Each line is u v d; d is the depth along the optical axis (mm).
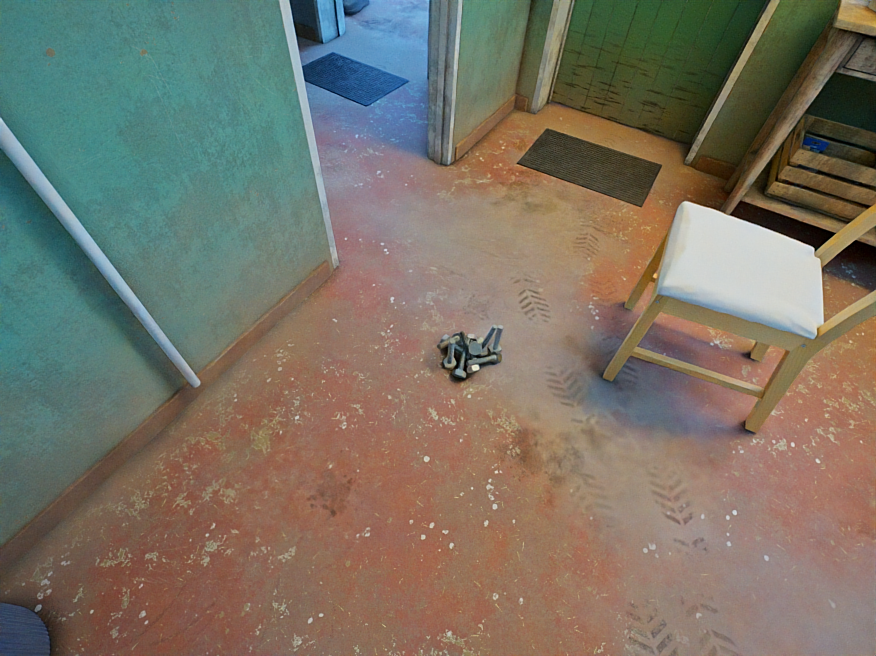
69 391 998
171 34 845
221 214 1130
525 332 1533
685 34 1976
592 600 1065
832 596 1086
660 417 1358
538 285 1665
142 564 1079
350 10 3121
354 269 1683
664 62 2086
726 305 1053
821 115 1773
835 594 1089
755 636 1032
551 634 1022
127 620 1011
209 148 1018
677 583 1092
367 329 1519
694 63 2027
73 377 991
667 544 1144
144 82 843
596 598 1067
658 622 1042
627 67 2181
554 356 1478
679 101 2158
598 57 2220
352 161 2097
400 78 2593
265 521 1145
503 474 1238
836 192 1577
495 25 1877
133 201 927
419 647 999
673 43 2020
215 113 992
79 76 754
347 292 1614
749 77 1815
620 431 1326
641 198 1994
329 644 997
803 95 1402
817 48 1572
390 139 2219
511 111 2421
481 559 1109
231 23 932
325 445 1271
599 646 1011
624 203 1975
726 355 1503
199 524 1136
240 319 1366
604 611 1052
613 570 1104
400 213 1885
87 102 781
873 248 1851
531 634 1021
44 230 814
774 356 1507
